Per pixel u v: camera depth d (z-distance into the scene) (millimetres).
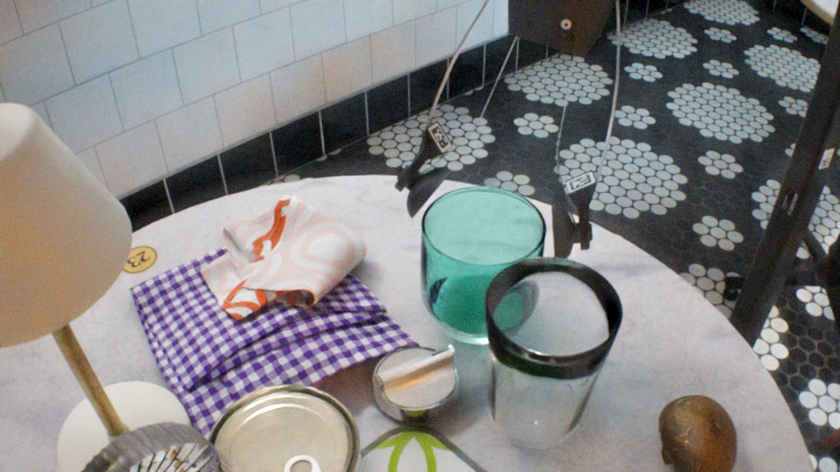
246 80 1657
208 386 436
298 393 403
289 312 473
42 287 265
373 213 587
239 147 1742
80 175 288
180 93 1553
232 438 379
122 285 524
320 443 377
